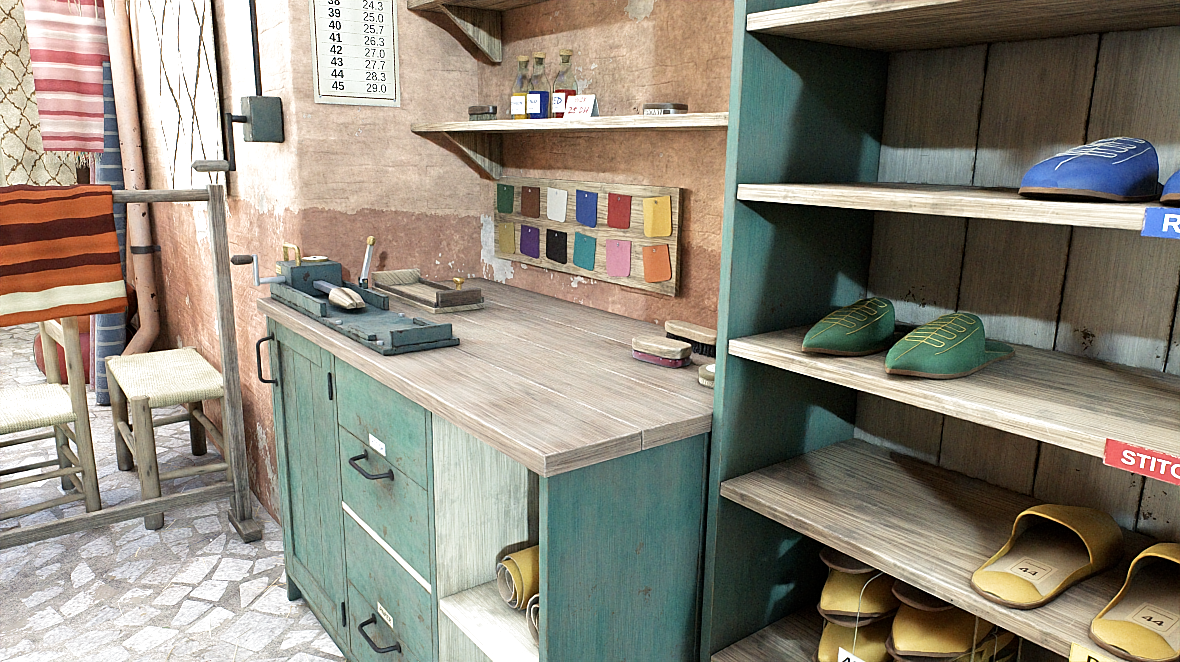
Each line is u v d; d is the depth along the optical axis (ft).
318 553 5.994
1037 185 2.480
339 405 5.136
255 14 6.254
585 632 3.526
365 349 4.723
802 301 3.845
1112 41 3.143
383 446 4.610
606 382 4.135
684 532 3.813
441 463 4.133
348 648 5.612
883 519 3.365
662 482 3.652
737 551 3.897
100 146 11.087
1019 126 3.459
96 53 10.855
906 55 3.829
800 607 4.338
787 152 3.575
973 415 2.703
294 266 5.955
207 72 7.861
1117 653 2.460
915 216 3.893
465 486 4.252
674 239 5.261
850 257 4.019
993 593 2.769
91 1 10.720
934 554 3.077
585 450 3.260
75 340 7.574
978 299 3.696
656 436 3.501
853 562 3.339
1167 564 2.987
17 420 7.424
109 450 10.036
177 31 8.523
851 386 3.077
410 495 4.384
